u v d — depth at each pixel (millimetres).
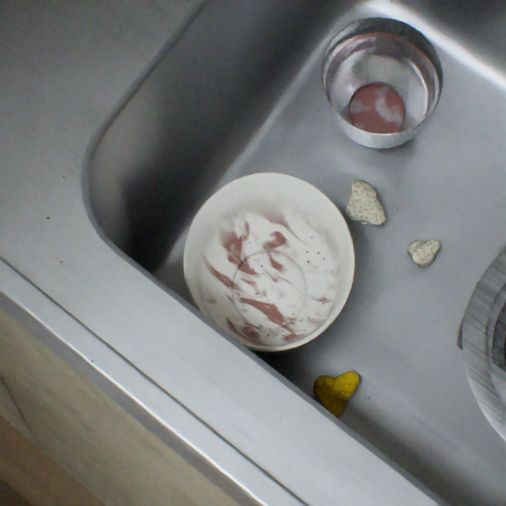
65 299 761
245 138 1028
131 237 944
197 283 941
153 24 843
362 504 707
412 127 971
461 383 947
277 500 704
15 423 1471
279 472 715
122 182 879
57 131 810
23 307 755
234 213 972
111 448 1121
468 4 1028
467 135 1035
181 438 721
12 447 1603
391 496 708
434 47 1068
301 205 966
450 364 953
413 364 954
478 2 1017
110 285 764
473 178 1019
